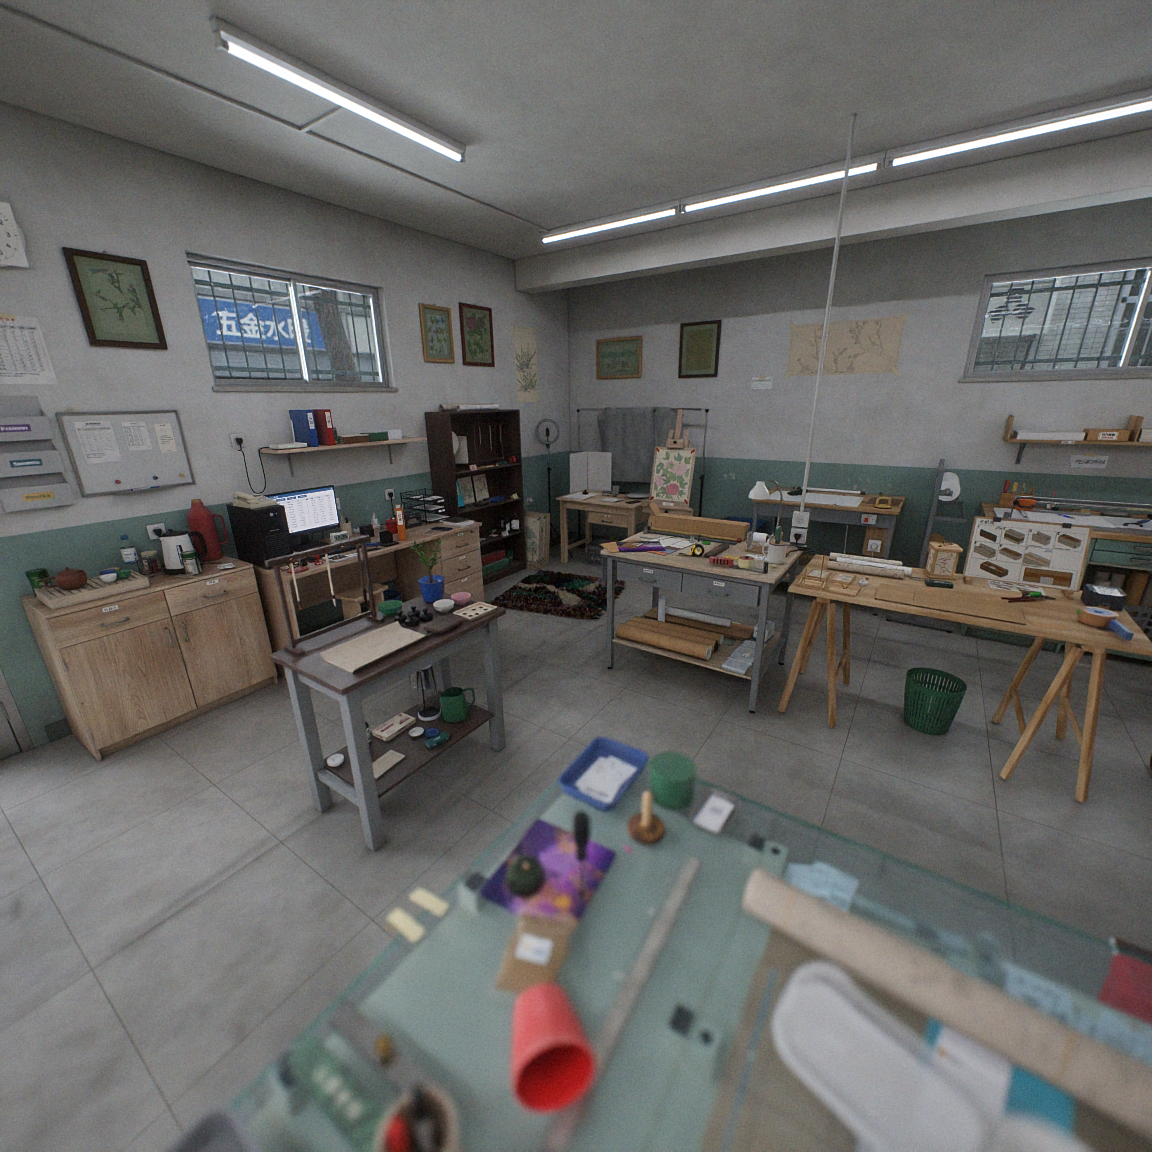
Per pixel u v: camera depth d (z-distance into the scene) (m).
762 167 3.029
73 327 2.559
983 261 3.770
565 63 2.062
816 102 2.365
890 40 1.958
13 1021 1.503
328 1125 0.666
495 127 2.537
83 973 1.627
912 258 3.987
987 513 3.770
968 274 3.834
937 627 3.877
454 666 3.472
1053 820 2.148
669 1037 0.767
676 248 4.088
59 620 2.368
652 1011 0.829
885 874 1.919
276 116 2.408
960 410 4.076
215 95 2.219
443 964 0.903
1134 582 3.355
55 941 1.726
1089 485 3.780
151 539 2.962
